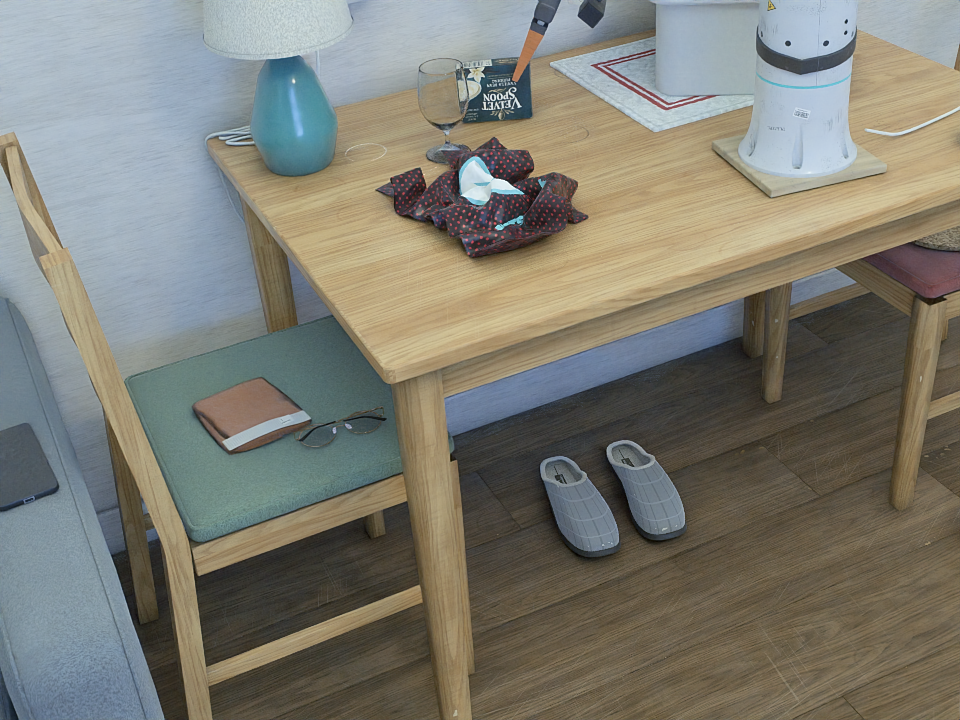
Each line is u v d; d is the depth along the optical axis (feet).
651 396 8.542
